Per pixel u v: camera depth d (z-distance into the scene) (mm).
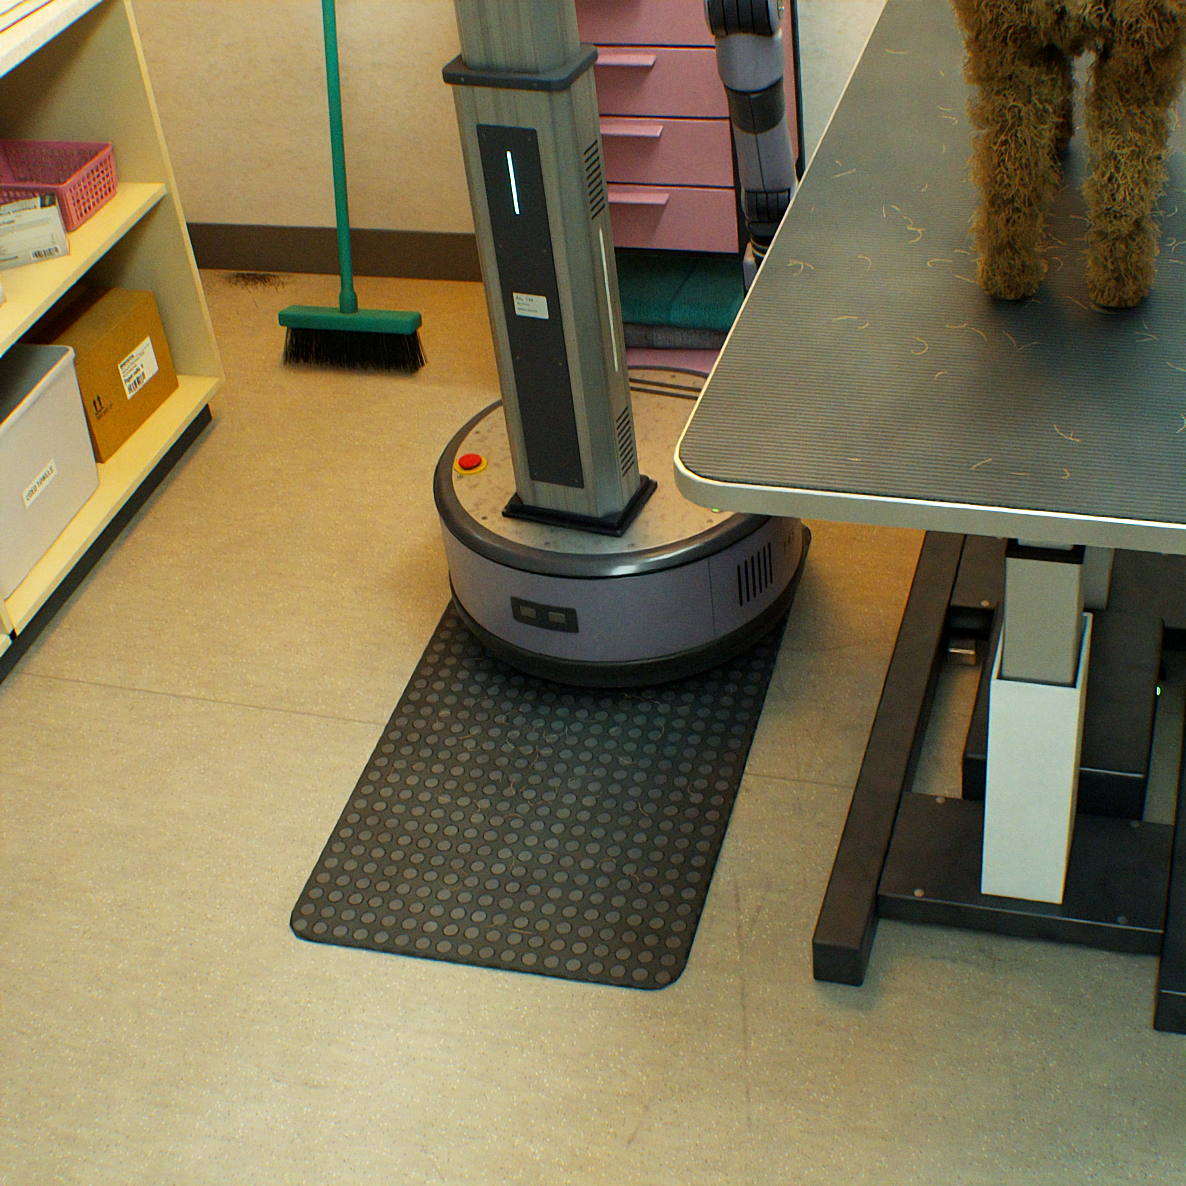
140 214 3005
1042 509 1514
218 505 3150
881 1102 2053
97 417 3074
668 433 2690
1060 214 1911
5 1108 2172
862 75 2246
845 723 2555
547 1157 2045
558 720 2611
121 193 3053
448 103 3445
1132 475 1536
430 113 3470
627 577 2470
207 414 3353
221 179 3709
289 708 2708
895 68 2254
